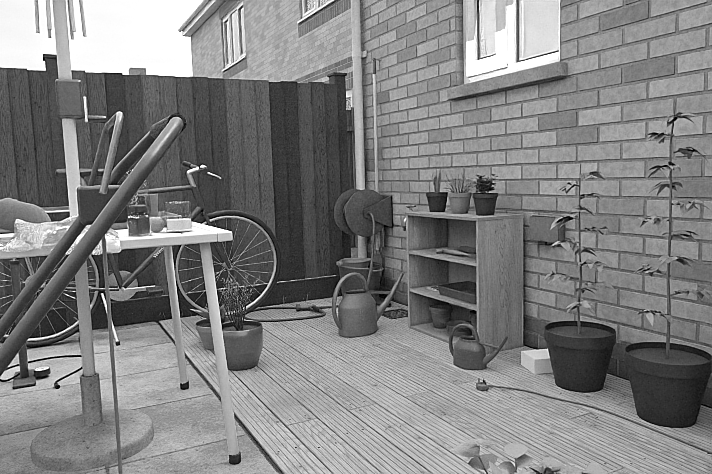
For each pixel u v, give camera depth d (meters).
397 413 2.162
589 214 2.547
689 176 2.136
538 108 2.756
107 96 3.488
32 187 3.339
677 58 2.145
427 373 2.585
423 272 3.349
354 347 3.008
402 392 2.370
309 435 2.001
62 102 1.834
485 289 2.789
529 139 2.823
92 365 1.951
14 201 1.959
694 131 2.107
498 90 2.995
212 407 2.273
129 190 0.820
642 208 2.315
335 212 4.002
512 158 2.935
